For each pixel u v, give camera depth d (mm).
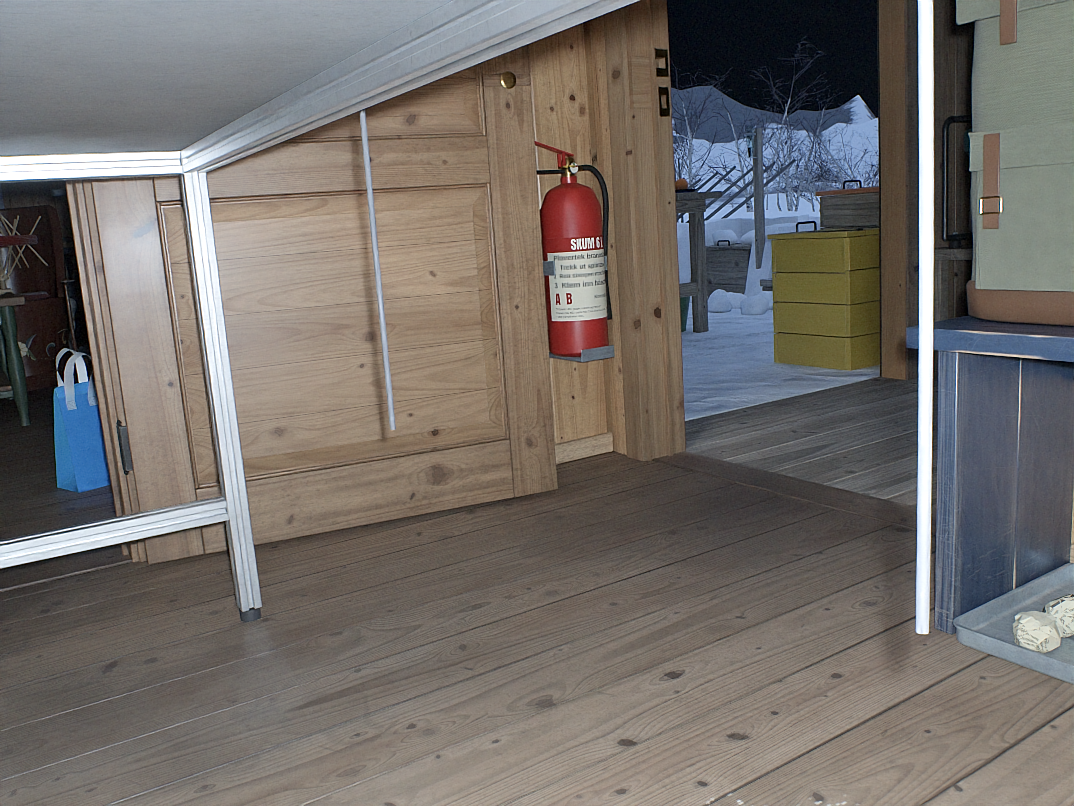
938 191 3211
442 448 2054
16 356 3540
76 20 590
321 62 802
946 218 3106
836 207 3880
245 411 1879
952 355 1262
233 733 1205
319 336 1915
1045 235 1136
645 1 2230
